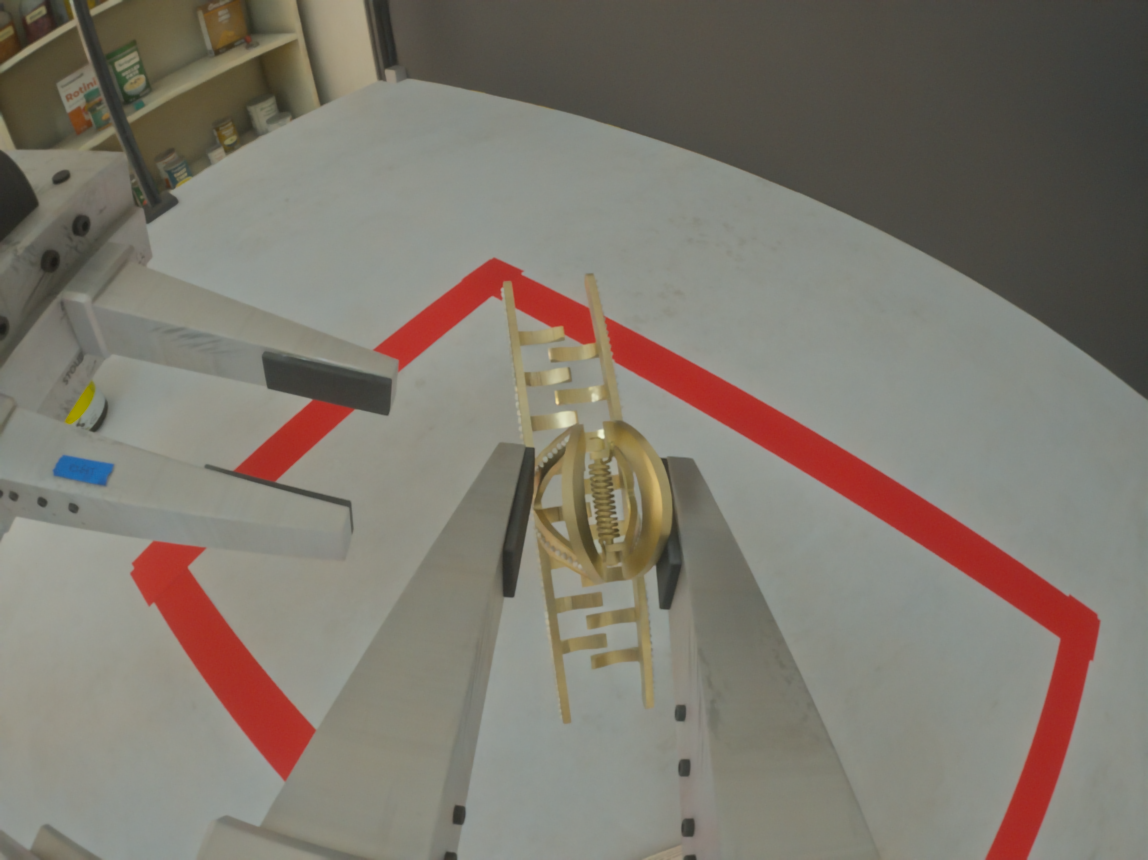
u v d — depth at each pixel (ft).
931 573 1.095
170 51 3.936
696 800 0.195
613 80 2.190
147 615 1.055
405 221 1.919
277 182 2.207
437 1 2.379
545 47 2.258
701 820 0.182
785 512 1.208
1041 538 1.116
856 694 0.955
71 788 0.770
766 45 1.671
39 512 0.286
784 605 1.080
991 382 1.432
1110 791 0.689
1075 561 1.065
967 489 1.218
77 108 3.229
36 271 0.320
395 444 1.339
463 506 0.323
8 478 0.254
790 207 1.957
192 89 4.412
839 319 1.582
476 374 1.466
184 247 1.953
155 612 1.061
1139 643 0.892
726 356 1.490
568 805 0.866
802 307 1.611
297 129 2.585
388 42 2.757
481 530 0.305
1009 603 1.027
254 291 1.727
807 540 1.165
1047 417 1.348
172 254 1.931
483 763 0.913
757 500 1.229
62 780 0.775
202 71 3.804
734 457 1.299
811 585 1.102
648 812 0.853
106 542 1.163
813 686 0.974
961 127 1.405
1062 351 1.523
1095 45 0.864
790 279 1.691
